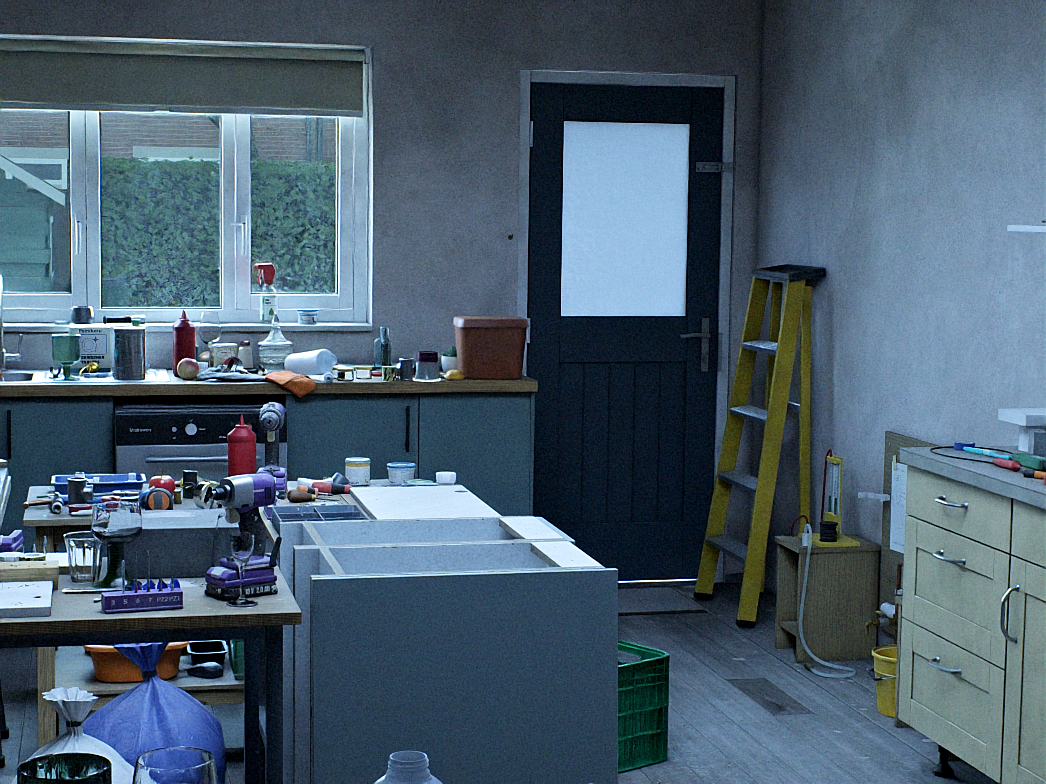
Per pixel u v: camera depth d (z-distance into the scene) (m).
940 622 4.934
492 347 6.885
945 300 5.982
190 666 5.277
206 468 6.560
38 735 4.984
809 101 7.090
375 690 3.470
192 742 4.670
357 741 3.466
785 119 7.335
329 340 7.310
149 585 3.388
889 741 5.518
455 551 3.800
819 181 7.001
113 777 4.361
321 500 4.767
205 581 3.644
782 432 6.944
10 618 3.303
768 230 7.530
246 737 3.919
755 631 6.915
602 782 3.575
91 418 6.569
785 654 6.567
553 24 7.379
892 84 6.359
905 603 5.145
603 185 7.525
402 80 7.269
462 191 7.366
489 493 6.917
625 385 7.633
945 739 4.912
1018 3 5.495
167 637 3.373
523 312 7.492
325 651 3.446
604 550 7.673
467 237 7.390
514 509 6.945
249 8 7.112
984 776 5.189
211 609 3.397
